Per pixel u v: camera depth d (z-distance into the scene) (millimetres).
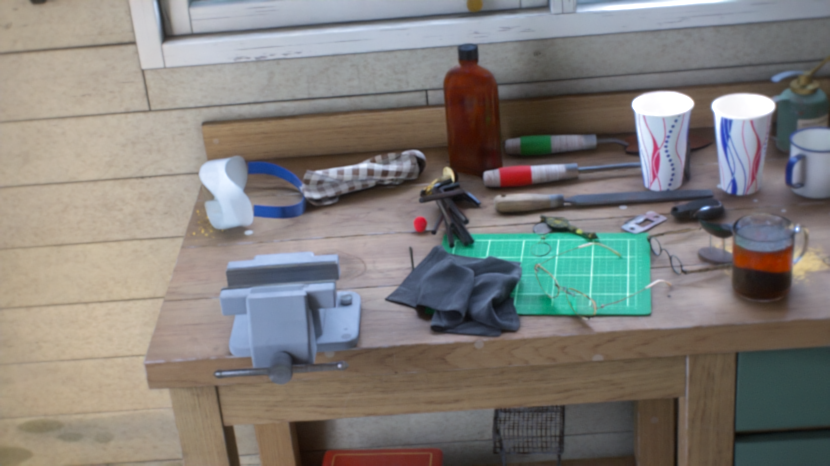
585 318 1797
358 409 1877
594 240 1978
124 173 2367
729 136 2021
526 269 1923
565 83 2279
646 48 2247
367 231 2069
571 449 2633
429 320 1833
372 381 1855
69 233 2425
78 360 2554
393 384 1857
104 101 2305
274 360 1671
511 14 2235
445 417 2602
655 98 2103
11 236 2429
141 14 2227
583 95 2273
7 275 2467
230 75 2279
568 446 2630
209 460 1918
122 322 2511
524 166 2150
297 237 2072
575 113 2280
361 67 2269
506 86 2283
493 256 1907
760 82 2257
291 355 1689
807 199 2038
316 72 2274
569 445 2629
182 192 2383
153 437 2634
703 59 2254
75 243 2439
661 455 2530
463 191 2105
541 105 2274
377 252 2011
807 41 2237
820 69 2261
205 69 2275
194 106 2307
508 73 2271
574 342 1781
